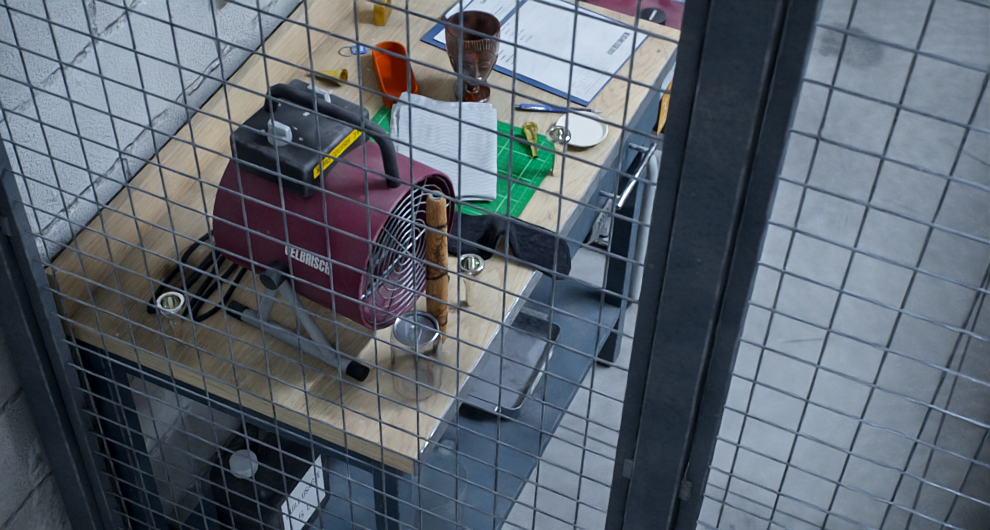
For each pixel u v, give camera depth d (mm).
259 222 1774
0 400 1921
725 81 1054
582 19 2419
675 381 1316
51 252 1911
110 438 2154
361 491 2572
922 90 3693
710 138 1098
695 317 1244
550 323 1380
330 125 1757
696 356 1279
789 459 1361
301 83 1811
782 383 3021
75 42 1804
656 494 1452
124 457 2178
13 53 1702
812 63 3762
